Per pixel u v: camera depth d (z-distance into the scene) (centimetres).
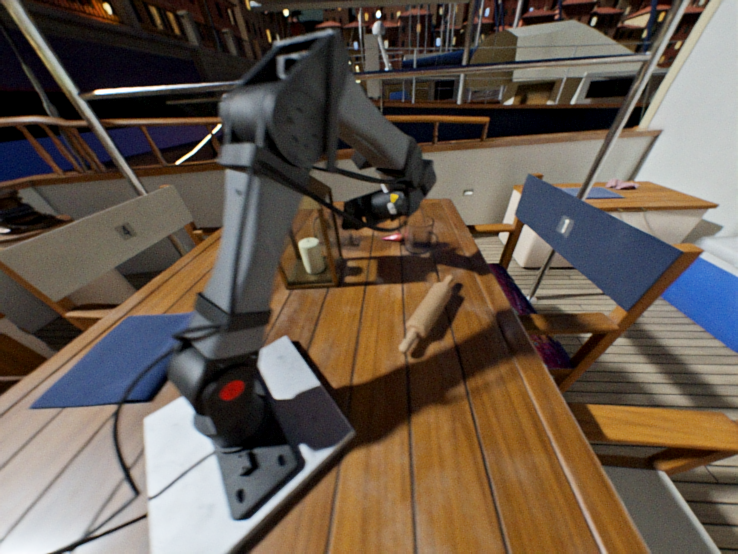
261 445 28.4
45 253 61.7
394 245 70.5
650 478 47.2
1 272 138.2
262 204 20.3
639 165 199.4
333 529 24.4
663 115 181.4
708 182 155.6
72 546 24.0
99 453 30.9
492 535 23.5
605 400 101.7
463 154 179.5
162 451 29.3
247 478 25.9
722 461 83.5
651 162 190.1
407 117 161.7
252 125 19.3
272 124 18.2
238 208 21.4
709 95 154.7
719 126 150.1
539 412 32.4
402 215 48.5
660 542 40.5
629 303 50.4
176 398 36.3
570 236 65.6
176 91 92.0
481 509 25.1
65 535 25.0
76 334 147.8
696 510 74.4
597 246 57.4
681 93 169.9
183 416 32.5
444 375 37.2
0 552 24.2
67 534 25.0
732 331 117.0
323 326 46.5
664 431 36.8
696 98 161.4
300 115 19.9
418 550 23.1
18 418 35.1
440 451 29.3
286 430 30.5
